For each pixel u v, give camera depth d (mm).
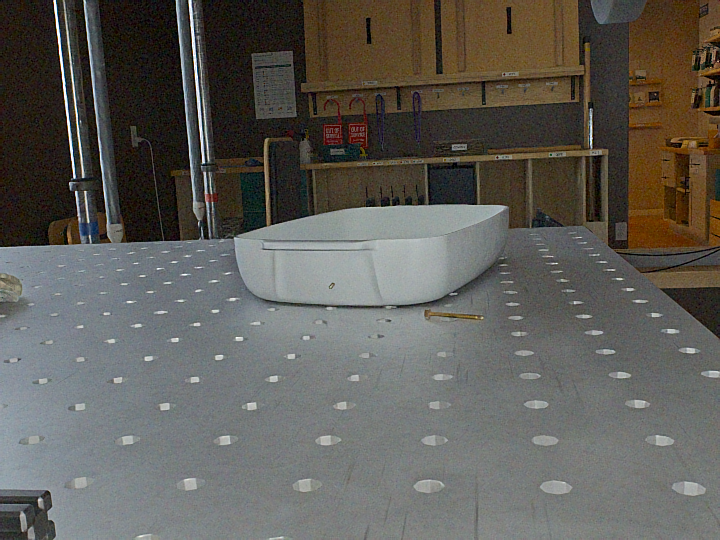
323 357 538
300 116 5352
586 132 4984
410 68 5070
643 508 303
